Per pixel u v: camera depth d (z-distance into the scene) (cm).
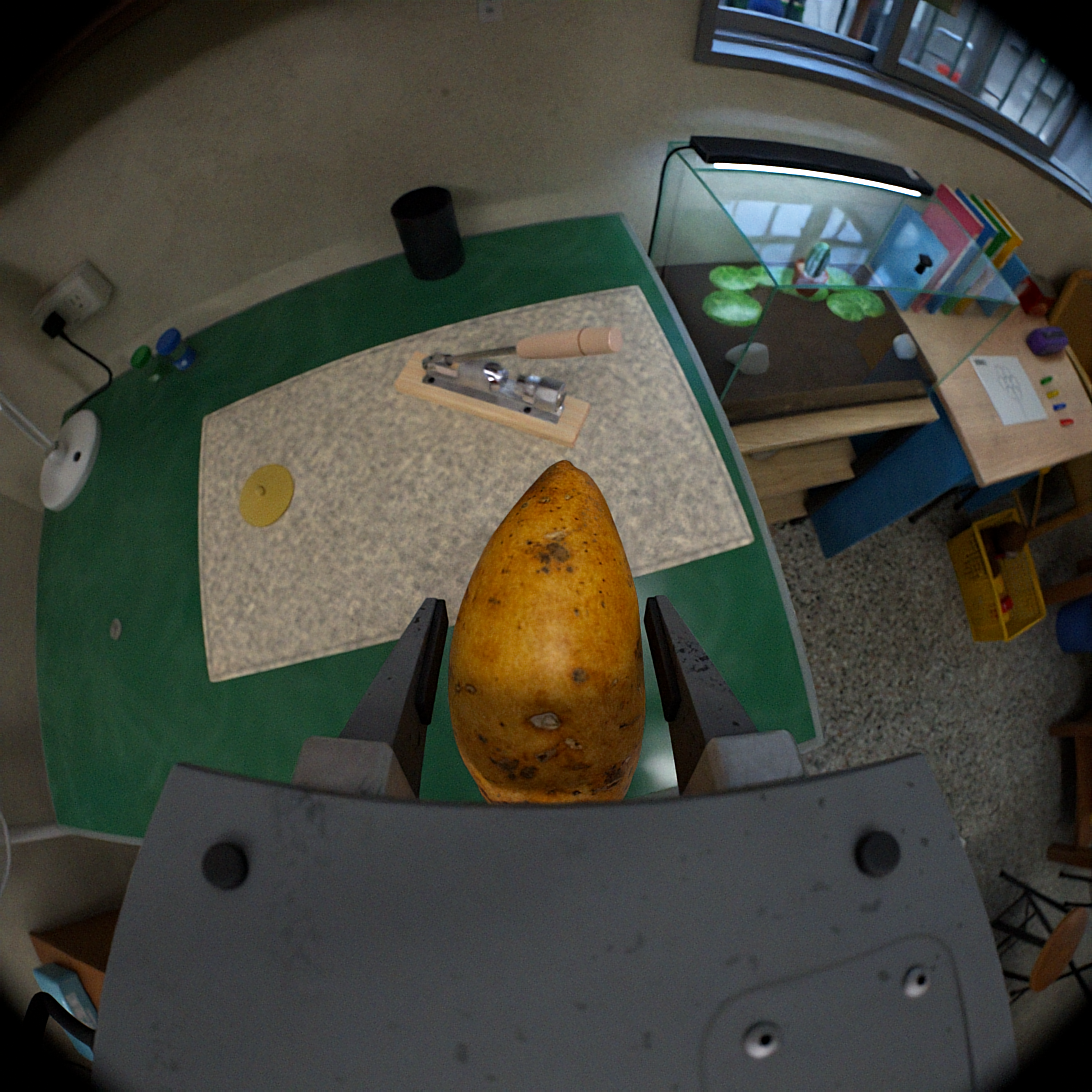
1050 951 42.2
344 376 49.4
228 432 48.5
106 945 42.4
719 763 7.1
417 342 50.2
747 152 39.5
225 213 39.8
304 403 48.8
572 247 54.0
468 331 50.2
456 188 48.4
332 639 42.0
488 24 27.3
